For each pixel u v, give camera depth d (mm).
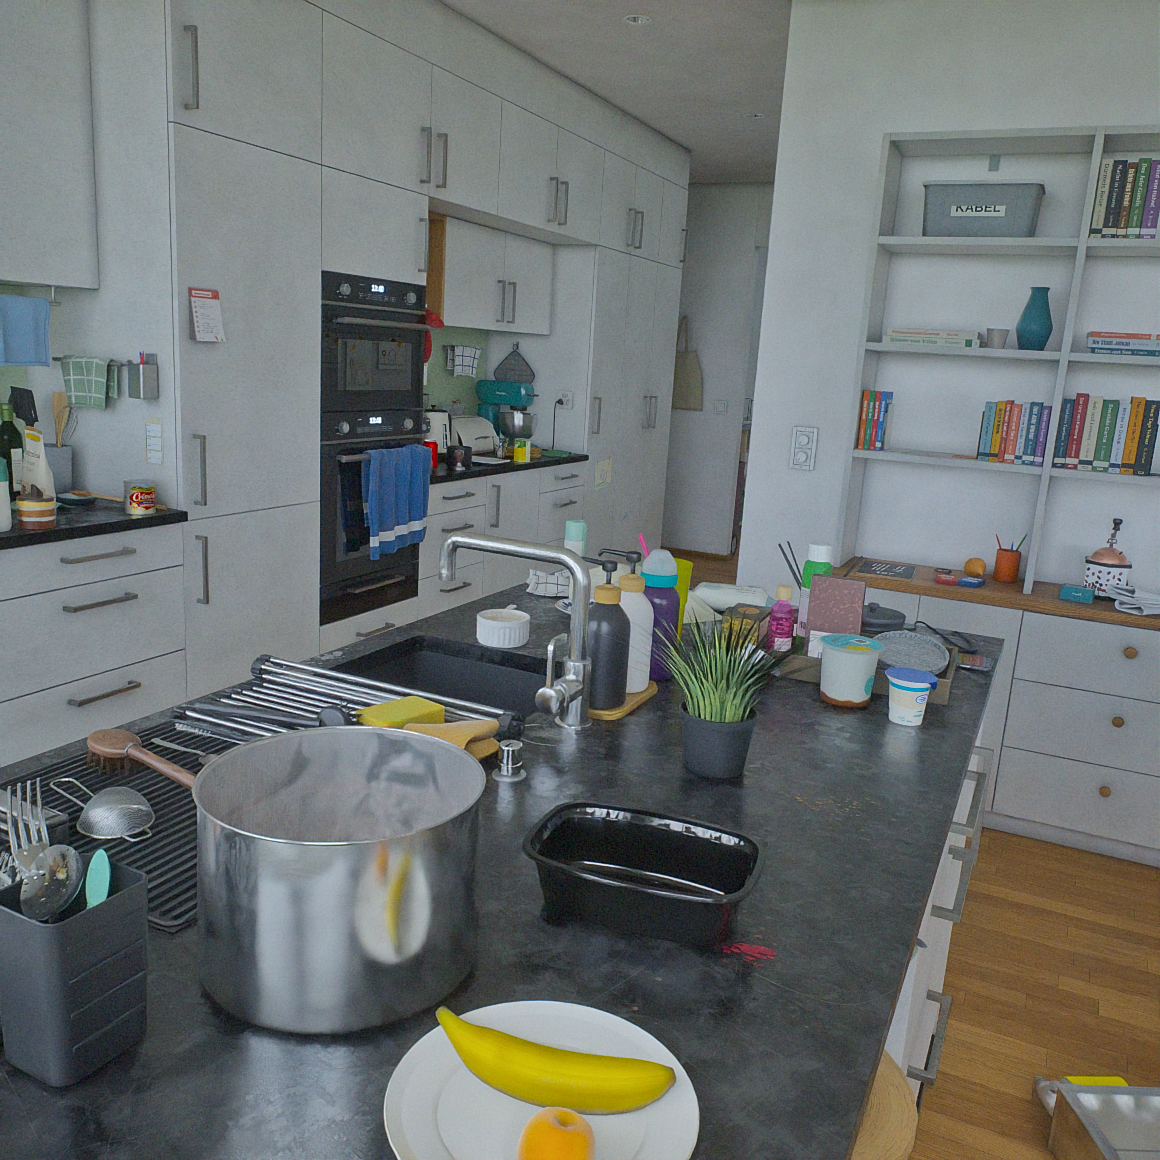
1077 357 2991
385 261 3606
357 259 3469
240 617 3218
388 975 764
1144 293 3112
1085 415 3039
